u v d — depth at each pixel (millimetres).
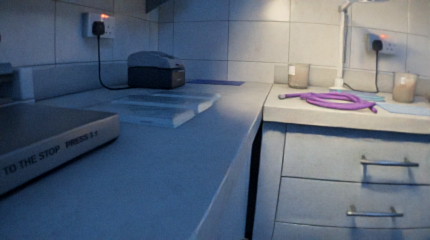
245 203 613
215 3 1181
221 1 1171
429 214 550
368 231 610
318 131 598
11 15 485
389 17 978
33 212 147
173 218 165
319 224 645
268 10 1125
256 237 704
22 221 135
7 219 132
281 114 594
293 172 635
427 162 531
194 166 253
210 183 218
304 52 1123
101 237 136
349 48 1063
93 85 827
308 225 656
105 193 189
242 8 1154
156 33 1270
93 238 134
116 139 323
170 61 831
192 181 221
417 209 559
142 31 1136
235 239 496
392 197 575
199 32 1232
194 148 304
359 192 598
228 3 1165
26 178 172
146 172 233
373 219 600
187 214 170
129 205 176
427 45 947
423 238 566
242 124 422
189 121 432
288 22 1114
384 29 997
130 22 1030
